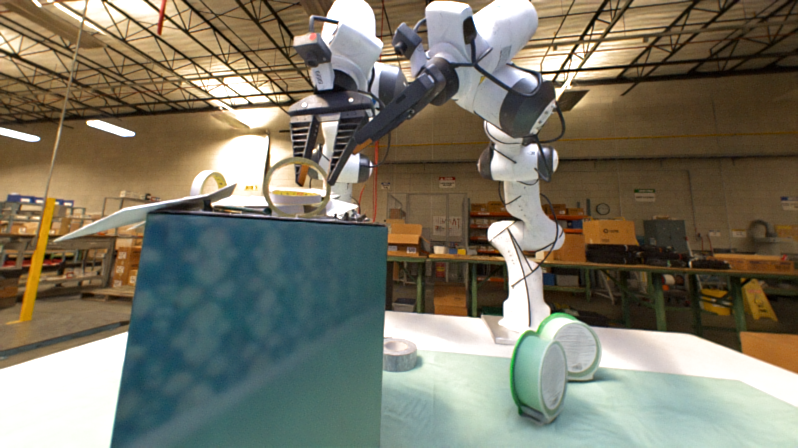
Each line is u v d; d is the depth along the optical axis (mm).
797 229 6606
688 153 7285
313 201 395
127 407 199
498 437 440
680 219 7110
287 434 251
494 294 5489
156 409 207
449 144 8498
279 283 260
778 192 6792
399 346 728
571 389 594
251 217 264
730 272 2527
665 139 7436
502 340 844
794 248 6579
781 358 1158
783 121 6978
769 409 545
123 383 199
